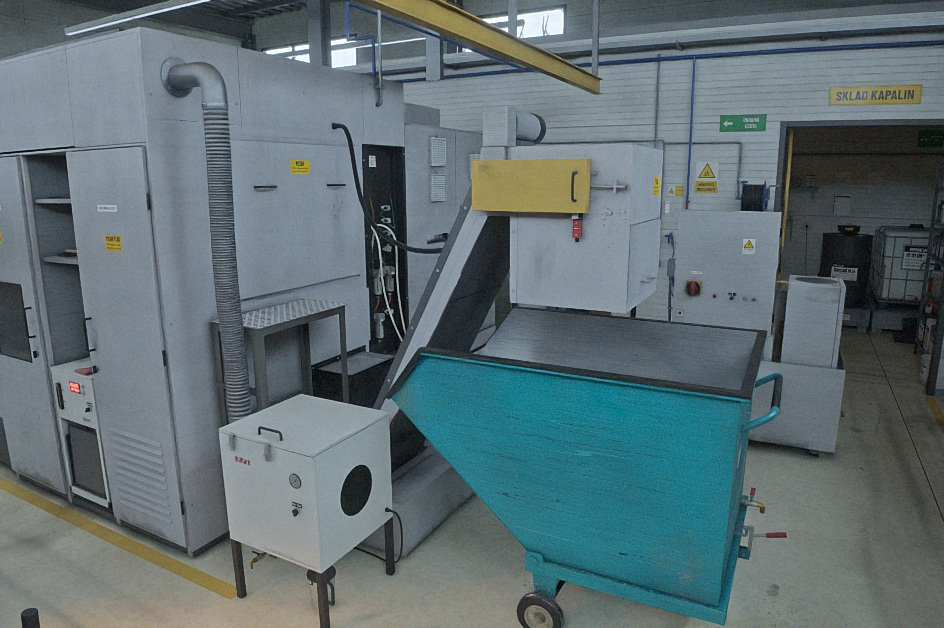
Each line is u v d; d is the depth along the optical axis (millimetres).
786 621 2558
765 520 3360
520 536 2507
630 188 2262
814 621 2554
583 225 2371
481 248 2690
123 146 2679
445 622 2604
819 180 8452
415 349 2846
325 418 2704
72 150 2868
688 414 2097
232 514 2654
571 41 6179
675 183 5968
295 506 2448
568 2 9609
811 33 5047
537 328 3301
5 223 3254
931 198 7860
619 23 9313
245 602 2719
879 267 7559
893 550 3036
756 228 4002
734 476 2168
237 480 2593
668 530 2205
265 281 3235
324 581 2477
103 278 2895
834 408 3970
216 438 3069
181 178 2757
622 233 2307
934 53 4805
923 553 2998
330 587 2625
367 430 2649
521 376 2372
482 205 2470
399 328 4534
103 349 3003
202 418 2983
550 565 2447
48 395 3355
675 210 6015
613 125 6145
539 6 9835
